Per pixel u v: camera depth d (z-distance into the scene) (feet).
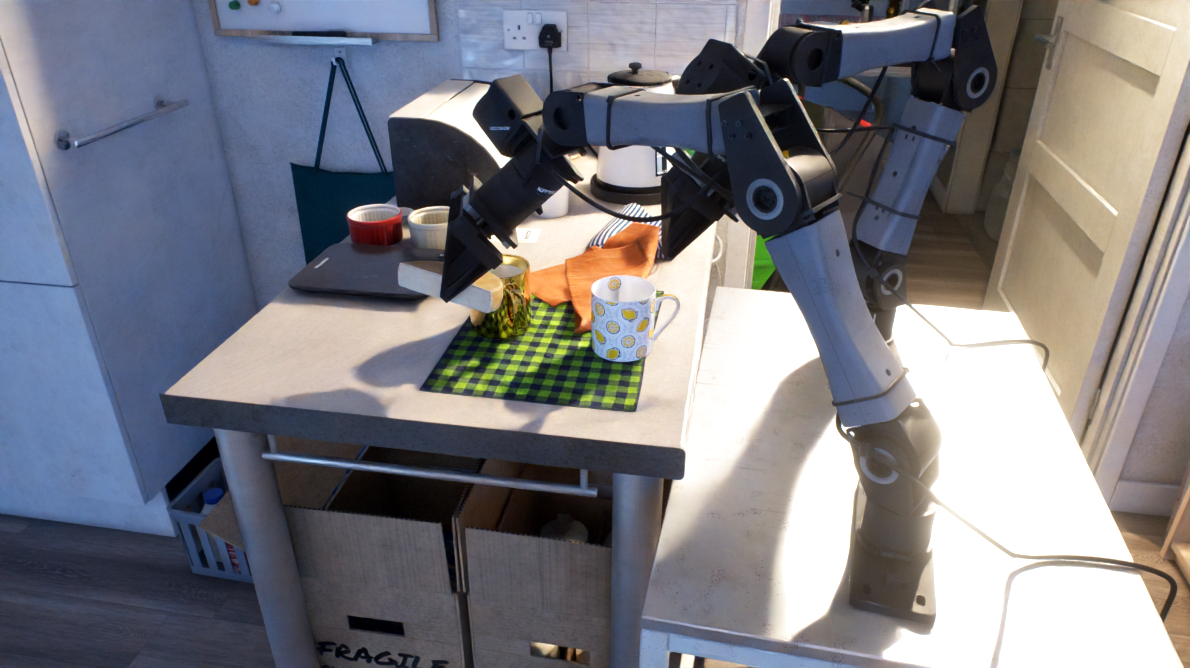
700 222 3.272
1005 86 12.663
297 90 6.723
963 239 12.545
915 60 3.218
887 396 2.468
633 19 5.974
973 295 10.848
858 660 2.364
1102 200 7.013
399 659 4.295
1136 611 2.488
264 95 6.796
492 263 3.059
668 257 3.327
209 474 6.637
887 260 3.643
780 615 2.482
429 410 3.131
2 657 5.821
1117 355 6.694
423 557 3.891
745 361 3.798
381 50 6.443
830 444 3.235
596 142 2.802
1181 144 6.493
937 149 3.471
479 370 3.380
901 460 2.441
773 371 3.720
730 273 6.738
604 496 5.259
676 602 2.528
